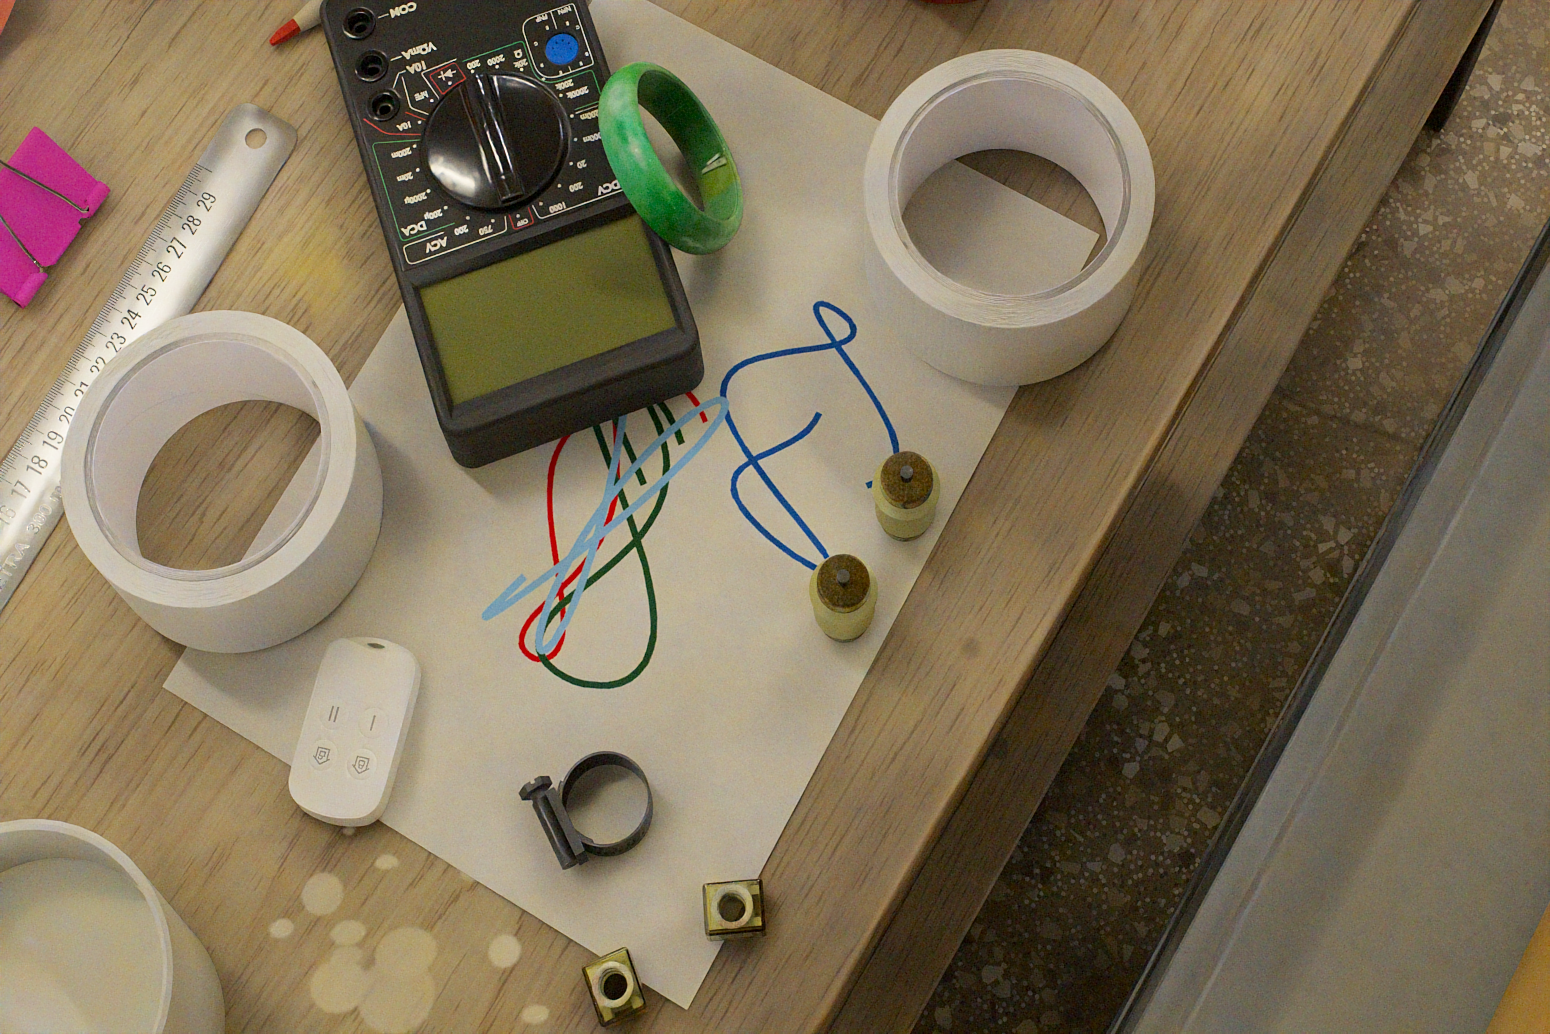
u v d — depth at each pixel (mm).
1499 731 323
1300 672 1726
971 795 1459
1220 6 878
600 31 883
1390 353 1806
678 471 824
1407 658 327
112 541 774
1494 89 1877
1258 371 1545
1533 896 315
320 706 788
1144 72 870
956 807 1457
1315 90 865
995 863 1444
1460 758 322
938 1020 1652
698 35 881
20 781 796
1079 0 881
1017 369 816
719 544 814
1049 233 849
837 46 878
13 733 802
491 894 778
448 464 828
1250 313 1559
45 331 851
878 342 837
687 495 821
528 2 854
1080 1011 1651
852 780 786
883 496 786
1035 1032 1647
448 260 821
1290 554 1756
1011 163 860
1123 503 817
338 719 786
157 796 793
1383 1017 311
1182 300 839
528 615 808
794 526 816
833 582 770
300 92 880
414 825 786
